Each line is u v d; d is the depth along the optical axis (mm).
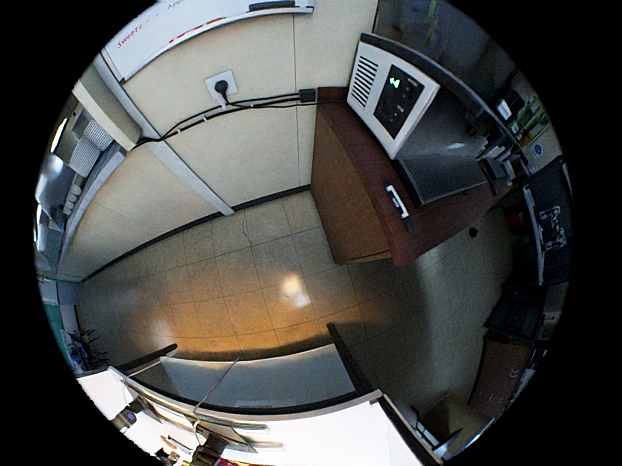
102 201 337
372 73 238
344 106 443
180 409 150
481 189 375
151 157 386
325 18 134
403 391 693
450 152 345
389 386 733
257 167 749
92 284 808
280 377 618
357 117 426
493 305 816
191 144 451
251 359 834
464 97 85
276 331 901
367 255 488
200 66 196
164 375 673
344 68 324
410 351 820
